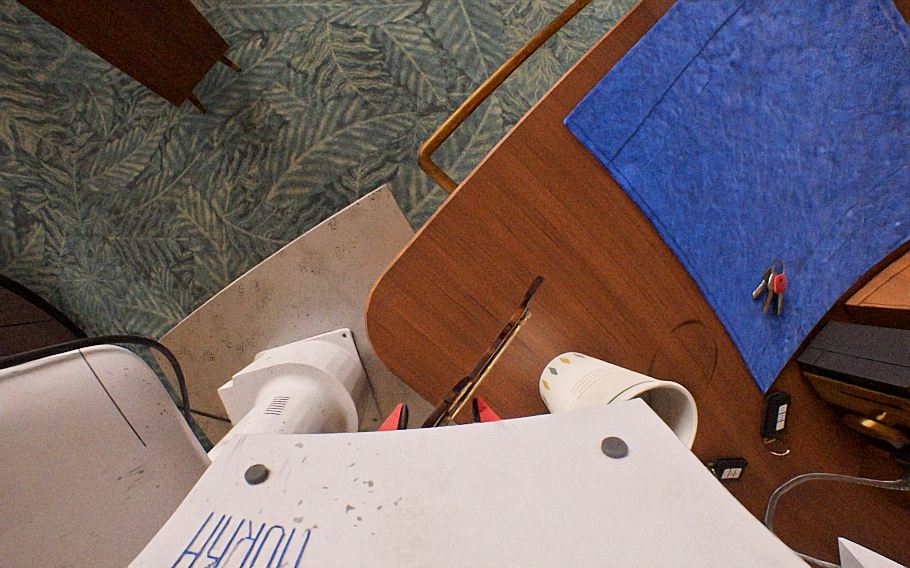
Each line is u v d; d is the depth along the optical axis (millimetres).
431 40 1040
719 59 240
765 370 291
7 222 975
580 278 260
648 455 58
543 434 71
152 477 89
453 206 245
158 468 93
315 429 229
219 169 1038
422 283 250
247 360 339
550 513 50
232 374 340
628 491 51
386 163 1089
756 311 279
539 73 1086
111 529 76
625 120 242
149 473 89
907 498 303
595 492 53
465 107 282
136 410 95
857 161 267
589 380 200
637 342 272
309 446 75
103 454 79
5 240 982
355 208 329
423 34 1034
